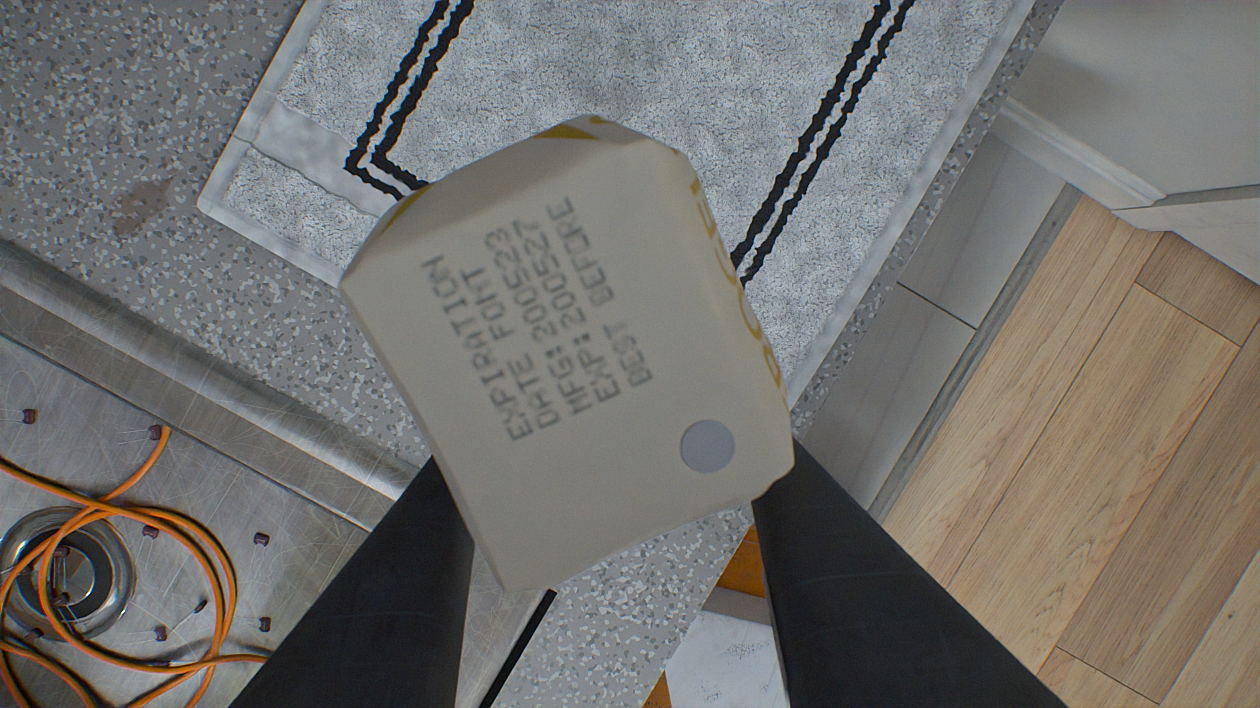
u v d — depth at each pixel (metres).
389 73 0.427
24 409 0.605
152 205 0.432
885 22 0.435
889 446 1.382
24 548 0.613
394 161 0.431
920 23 0.435
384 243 0.093
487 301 0.093
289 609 0.625
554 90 0.431
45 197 0.430
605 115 0.433
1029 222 1.361
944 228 1.356
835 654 0.099
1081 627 1.421
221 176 0.428
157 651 0.623
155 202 0.432
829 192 0.441
